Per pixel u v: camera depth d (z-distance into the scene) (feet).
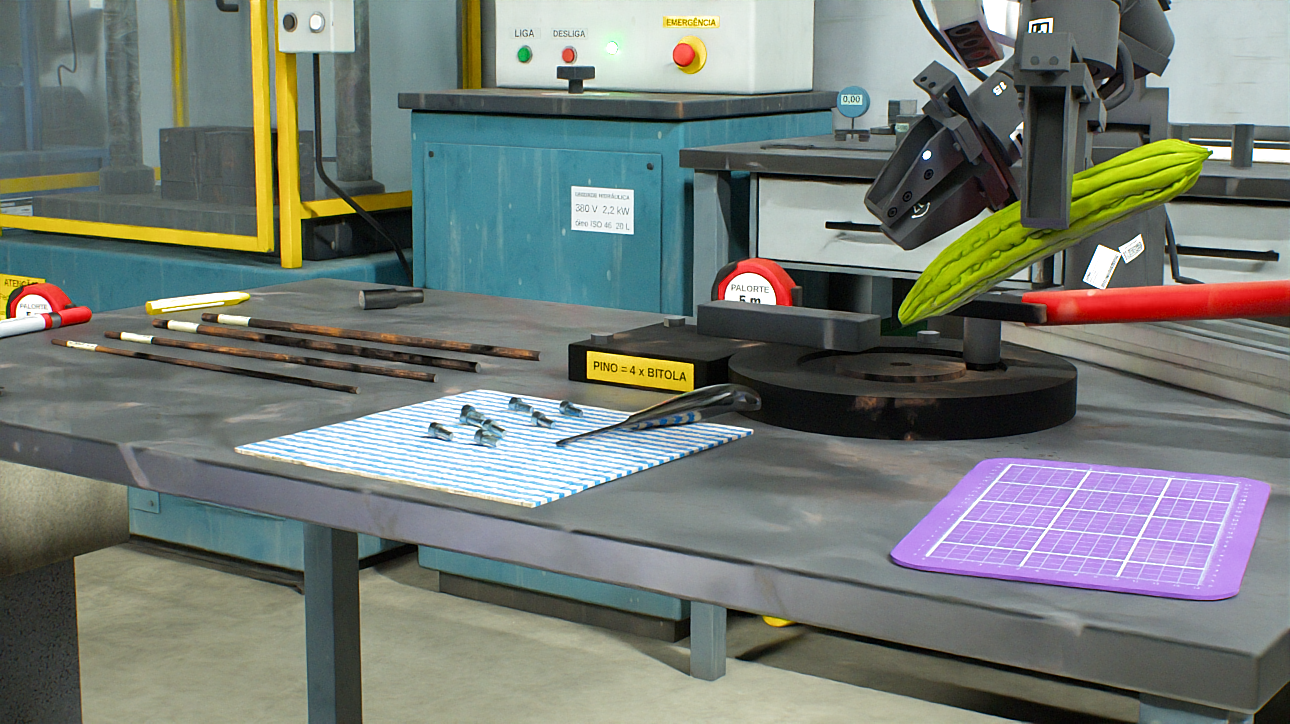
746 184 11.068
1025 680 10.509
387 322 5.989
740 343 5.036
